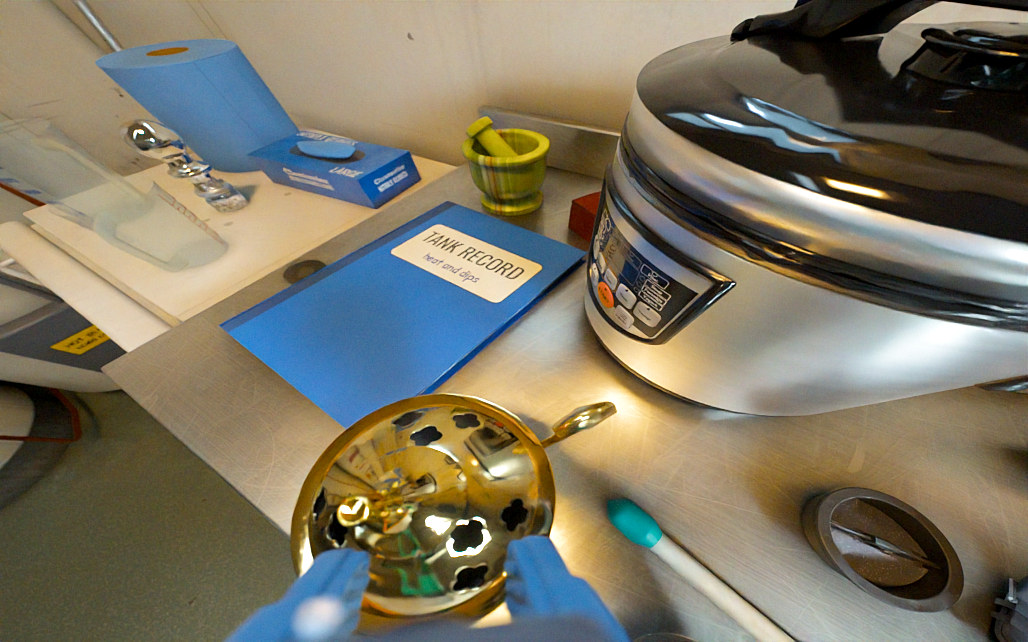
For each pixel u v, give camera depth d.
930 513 0.213
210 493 0.982
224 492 0.982
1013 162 0.080
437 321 0.302
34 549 0.907
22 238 0.517
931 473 0.227
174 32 0.741
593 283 0.237
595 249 0.215
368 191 0.500
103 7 0.795
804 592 0.191
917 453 0.236
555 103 0.449
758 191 0.095
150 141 0.420
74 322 0.807
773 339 0.134
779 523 0.212
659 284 0.154
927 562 0.184
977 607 0.185
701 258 0.125
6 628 0.806
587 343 0.303
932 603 0.171
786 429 0.249
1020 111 0.097
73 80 0.998
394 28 0.470
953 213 0.076
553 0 0.351
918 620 0.182
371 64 0.546
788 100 0.108
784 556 0.201
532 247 0.363
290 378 0.269
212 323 0.332
